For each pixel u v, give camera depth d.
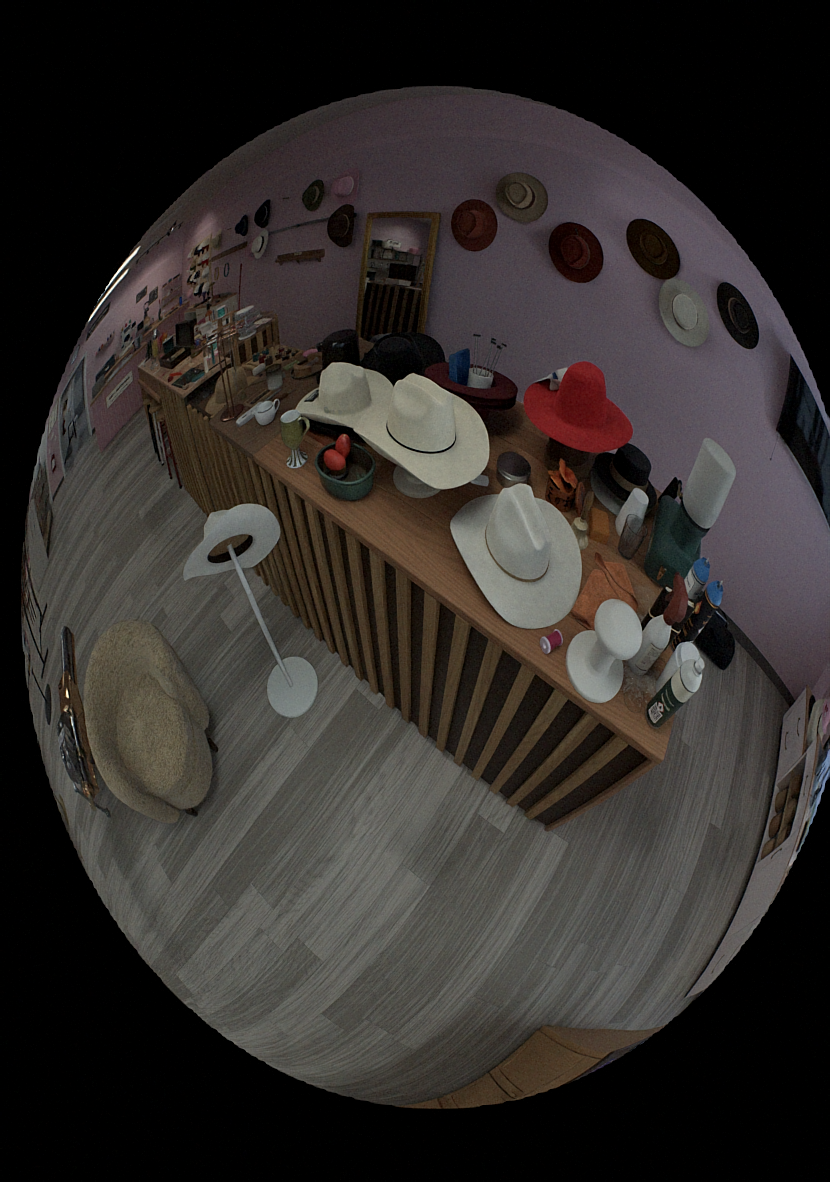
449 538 1.034
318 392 1.313
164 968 0.524
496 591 0.928
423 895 1.304
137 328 3.352
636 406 1.839
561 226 1.373
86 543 2.141
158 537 2.200
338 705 1.726
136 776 0.961
